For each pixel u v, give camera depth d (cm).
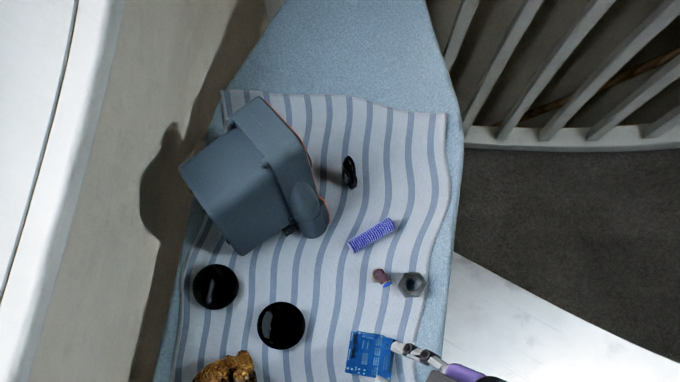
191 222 61.2
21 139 40.9
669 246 135.4
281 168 46.3
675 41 219.1
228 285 56.2
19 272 38.1
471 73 237.1
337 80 62.7
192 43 68.6
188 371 56.8
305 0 66.0
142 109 56.5
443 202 56.8
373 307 55.3
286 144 45.5
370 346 53.2
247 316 57.2
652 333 131.1
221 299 56.0
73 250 46.7
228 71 86.1
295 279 57.4
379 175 58.8
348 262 56.9
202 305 56.7
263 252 58.8
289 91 63.4
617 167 141.8
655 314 132.0
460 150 58.2
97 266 51.4
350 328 55.1
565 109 128.8
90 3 42.8
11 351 36.7
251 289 58.0
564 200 141.8
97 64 41.8
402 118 60.0
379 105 60.8
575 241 138.8
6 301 37.7
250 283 58.1
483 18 206.2
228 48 84.5
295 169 47.7
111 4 43.0
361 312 55.3
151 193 61.8
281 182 48.1
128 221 56.8
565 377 68.3
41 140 40.6
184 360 57.1
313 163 60.5
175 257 73.0
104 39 42.4
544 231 140.6
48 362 45.5
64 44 42.3
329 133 61.1
